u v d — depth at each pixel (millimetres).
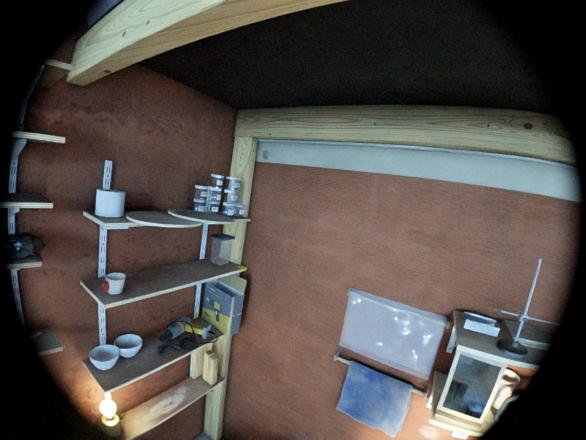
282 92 1192
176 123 1258
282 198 1506
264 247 1577
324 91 1103
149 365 1098
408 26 575
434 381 996
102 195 917
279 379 1525
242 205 1483
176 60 966
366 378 1174
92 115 925
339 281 1324
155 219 1001
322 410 1372
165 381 1469
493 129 909
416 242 1132
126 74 998
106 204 924
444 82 815
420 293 1121
